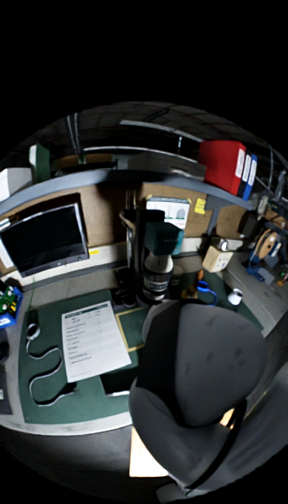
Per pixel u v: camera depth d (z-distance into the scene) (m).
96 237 0.594
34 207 0.342
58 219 0.311
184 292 0.559
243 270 0.796
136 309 0.508
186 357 0.061
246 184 0.306
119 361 0.373
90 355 0.376
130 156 3.301
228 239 0.895
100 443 0.653
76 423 0.237
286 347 1.243
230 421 0.068
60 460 0.396
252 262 0.784
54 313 0.467
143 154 0.223
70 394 0.286
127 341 0.419
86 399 0.288
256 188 3.586
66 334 0.414
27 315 0.445
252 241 1.054
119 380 0.336
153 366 0.077
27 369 0.307
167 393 0.057
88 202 0.443
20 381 0.272
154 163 0.239
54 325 0.432
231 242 0.934
